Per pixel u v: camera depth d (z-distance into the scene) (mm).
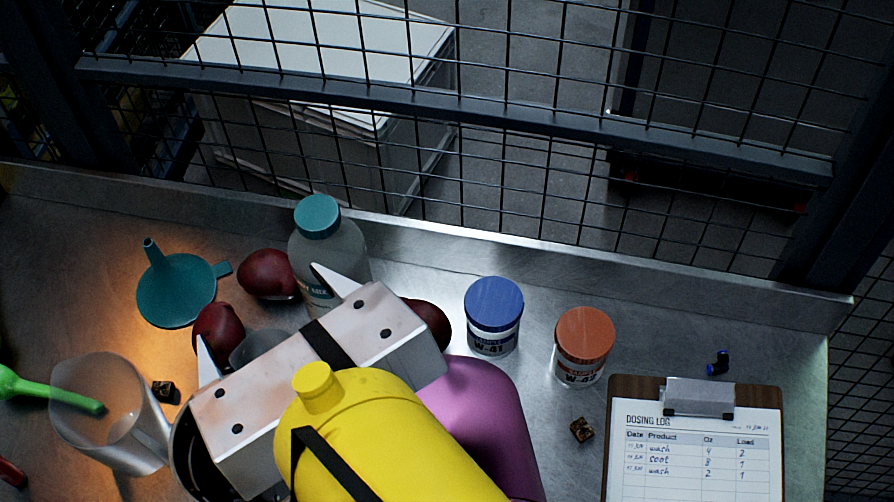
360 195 2150
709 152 821
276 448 372
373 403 354
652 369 1008
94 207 1174
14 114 1926
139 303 1081
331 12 792
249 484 399
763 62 1687
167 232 1149
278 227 1100
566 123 846
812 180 813
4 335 1069
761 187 2019
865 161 765
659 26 1685
